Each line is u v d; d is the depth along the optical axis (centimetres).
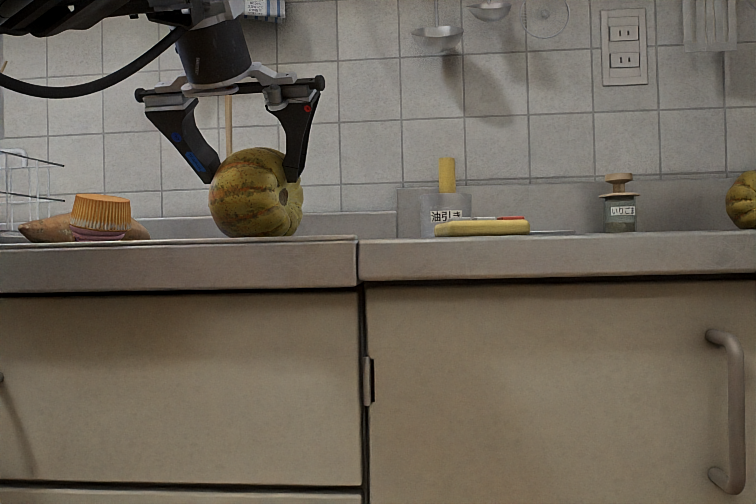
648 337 48.0
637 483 48.1
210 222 108.7
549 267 46.5
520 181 105.3
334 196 108.1
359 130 107.7
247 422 50.7
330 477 50.1
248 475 50.7
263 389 50.6
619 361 48.2
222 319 50.9
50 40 112.8
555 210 103.1
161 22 45.0
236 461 50.8
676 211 101.4
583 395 48.5
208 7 50.5
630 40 103.5
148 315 51.5
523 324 48.9
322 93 108.3
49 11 36.1
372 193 107.5
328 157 108.2
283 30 108.9
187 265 49.0
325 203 108.2
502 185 104.0
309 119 55.4
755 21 101.9
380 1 107.4
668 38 103.1
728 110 102.3
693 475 47.7
